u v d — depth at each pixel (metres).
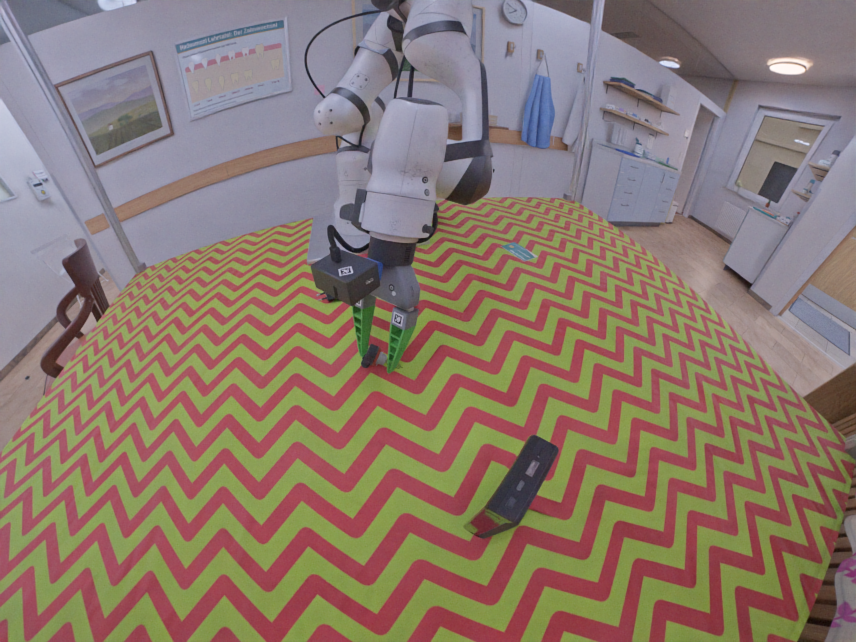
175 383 0.388
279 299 0.568
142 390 0.364
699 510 0.218
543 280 0.618
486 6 1.296
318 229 0.794
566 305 0.554
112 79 0.810
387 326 0.509
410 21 0.276
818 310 1.713
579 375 0.423
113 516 0.192
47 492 0.179
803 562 0.123
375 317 0.527
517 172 2.462
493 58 1.639
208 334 0.487
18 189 1.067
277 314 0.533
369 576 0.217
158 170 1.367
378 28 0.381
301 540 0.241
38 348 1.223
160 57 0.884
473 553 0.240
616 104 2.085
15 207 1.060
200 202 1.707
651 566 0.185
